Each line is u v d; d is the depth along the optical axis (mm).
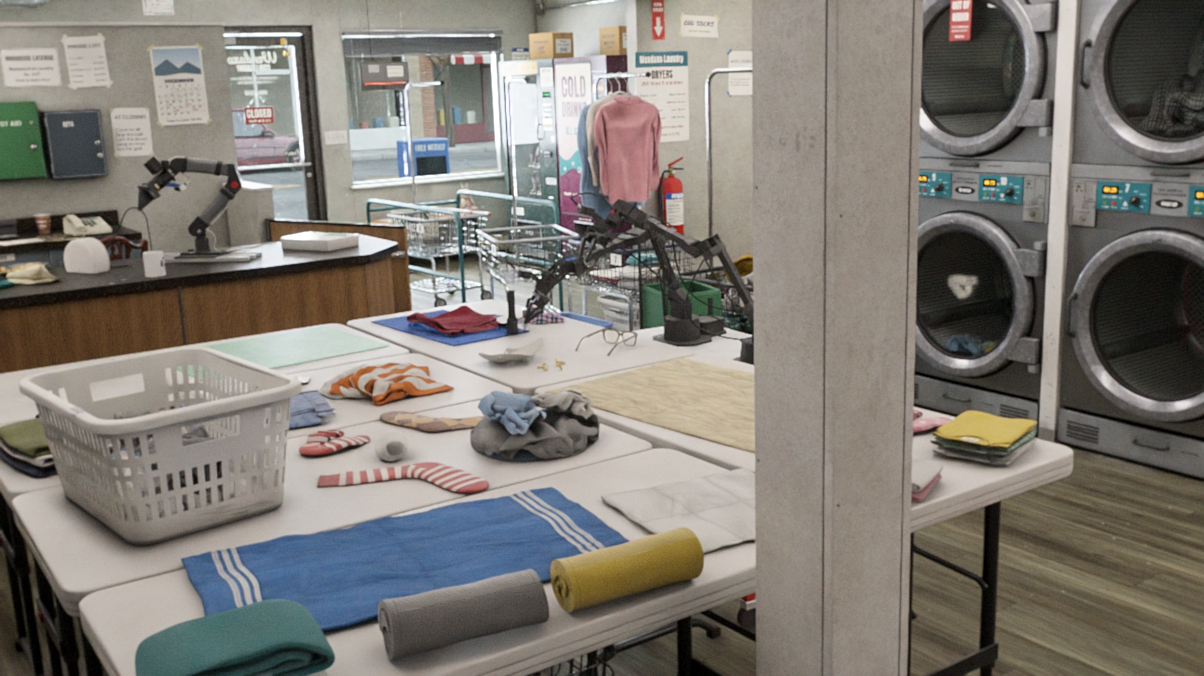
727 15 7570
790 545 1735
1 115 6426
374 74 10510
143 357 2499
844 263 1580
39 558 2131
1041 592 3714
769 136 1637
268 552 2036
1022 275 5111
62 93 6700
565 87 9707
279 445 2226
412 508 2250
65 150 6683
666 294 5060
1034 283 5122
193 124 7139
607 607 1792
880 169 1590
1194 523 4219
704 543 2005
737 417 2739
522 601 1695
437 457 2547
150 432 2042
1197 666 3227
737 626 2242
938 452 2435
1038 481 2370
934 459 2413
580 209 3692
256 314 5001
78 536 2165
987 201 5250
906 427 1709
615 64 9255
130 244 5884
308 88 10382
